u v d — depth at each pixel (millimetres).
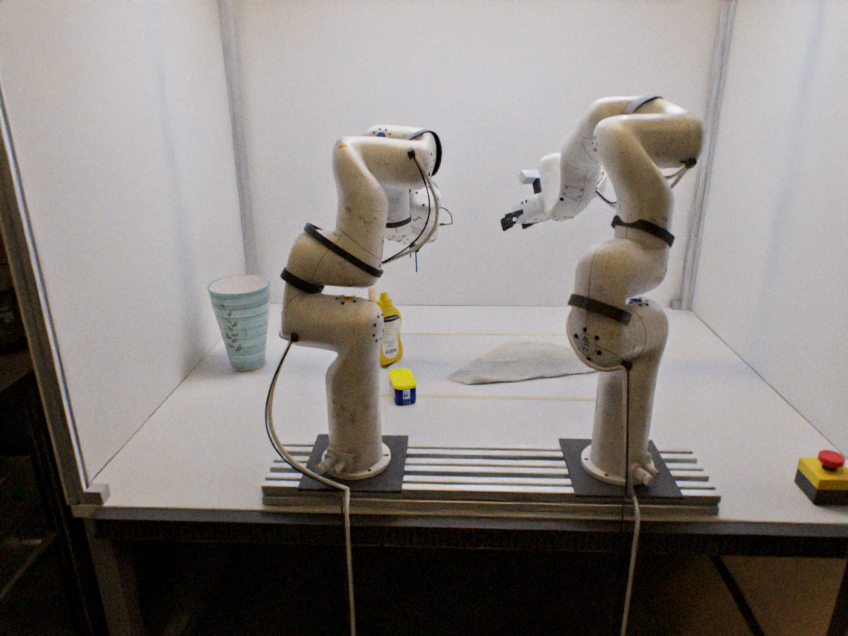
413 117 1891
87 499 1102
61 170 1074
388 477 1097
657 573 1910
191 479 1174
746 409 1410
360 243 1019
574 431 1326
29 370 1202
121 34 1264
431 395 1484
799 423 1350
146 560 1706
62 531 1342
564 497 1067
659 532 1031
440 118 1889
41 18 1018
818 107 1330
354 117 1899
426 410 1416
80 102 1127
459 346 1761
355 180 1024
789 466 1200
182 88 1552
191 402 1461
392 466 1129
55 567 1324
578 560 1965
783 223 1466
